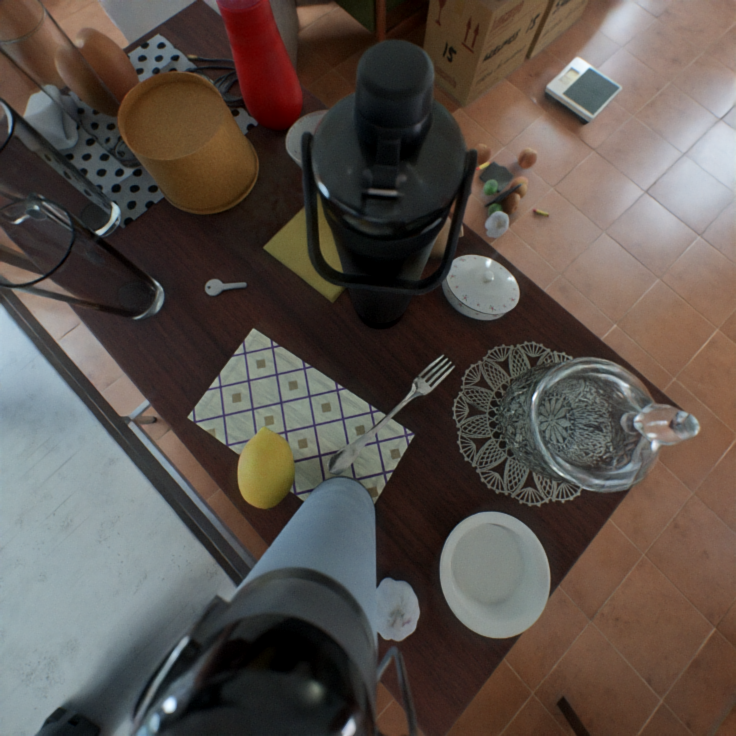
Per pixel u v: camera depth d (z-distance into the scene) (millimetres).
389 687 291
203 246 385
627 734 973
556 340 362
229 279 376
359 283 196
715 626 1037
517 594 298
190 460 1140
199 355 356
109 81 375
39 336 382
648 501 1117
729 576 1067
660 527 1099
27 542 316
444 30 1313
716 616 1042
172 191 365
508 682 1001
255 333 360
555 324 366
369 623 127
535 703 990
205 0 1009
